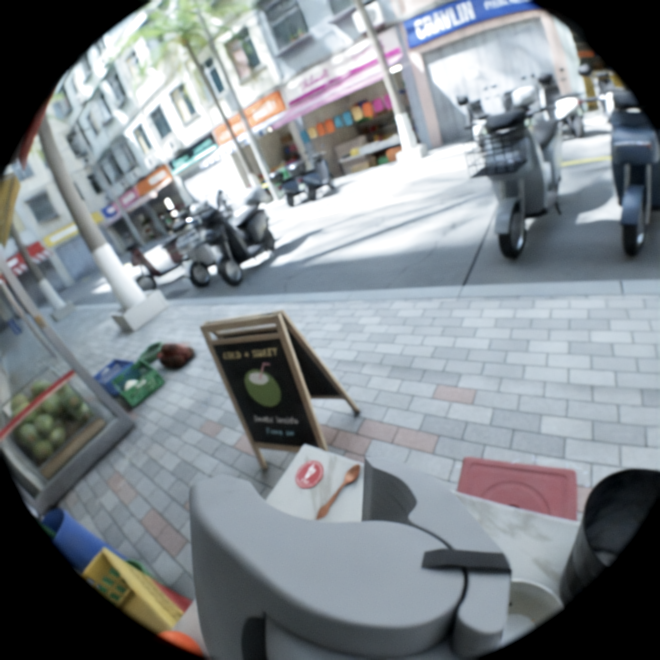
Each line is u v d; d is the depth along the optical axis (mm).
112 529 1537
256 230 4875
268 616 75
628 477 241
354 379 1923
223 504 110
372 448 1472
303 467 616
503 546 385
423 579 75
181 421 2188
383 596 69
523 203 2240
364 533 95
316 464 611
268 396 1362
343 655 61
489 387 1519
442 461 1293
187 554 1299
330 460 608
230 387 1439
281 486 595
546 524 386
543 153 2460
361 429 1589
